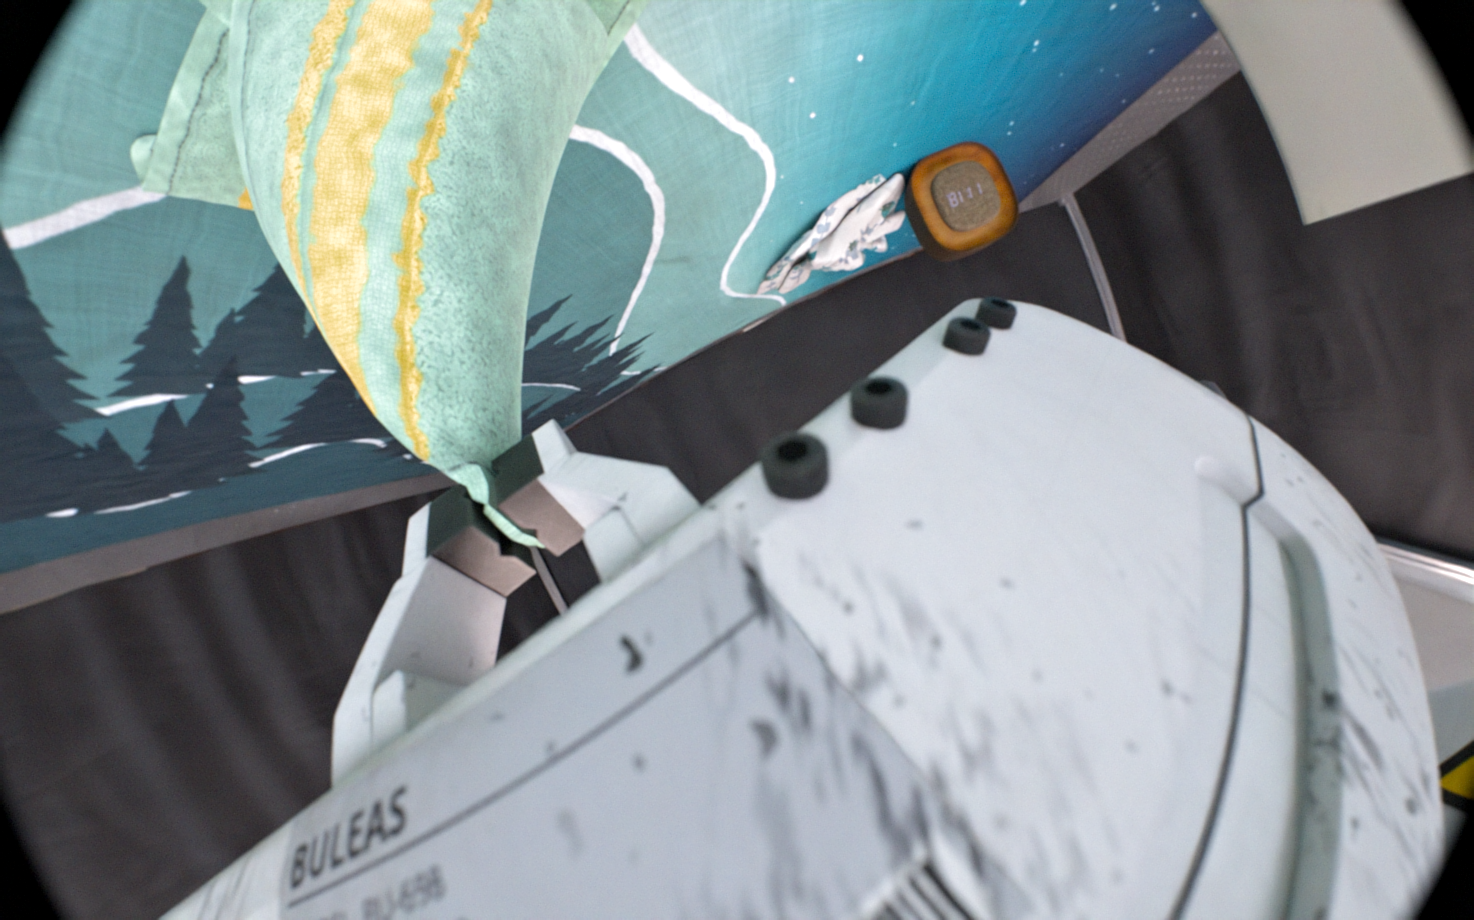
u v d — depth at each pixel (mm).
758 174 234
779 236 349
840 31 122
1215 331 307
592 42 74
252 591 237
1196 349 353
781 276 457
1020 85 176
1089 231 486
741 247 342
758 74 142
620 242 247
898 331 618
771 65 137
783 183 256
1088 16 98
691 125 164
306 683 265
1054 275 538
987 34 127
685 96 142
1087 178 407
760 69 138
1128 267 436
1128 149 308
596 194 187
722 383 683
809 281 534
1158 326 417
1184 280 330
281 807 164
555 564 835
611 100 127
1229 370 301
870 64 149
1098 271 492
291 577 301
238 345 97
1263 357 235
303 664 273
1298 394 191
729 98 153
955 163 272
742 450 707
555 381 455
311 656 289
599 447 762
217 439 124
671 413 717
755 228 315
